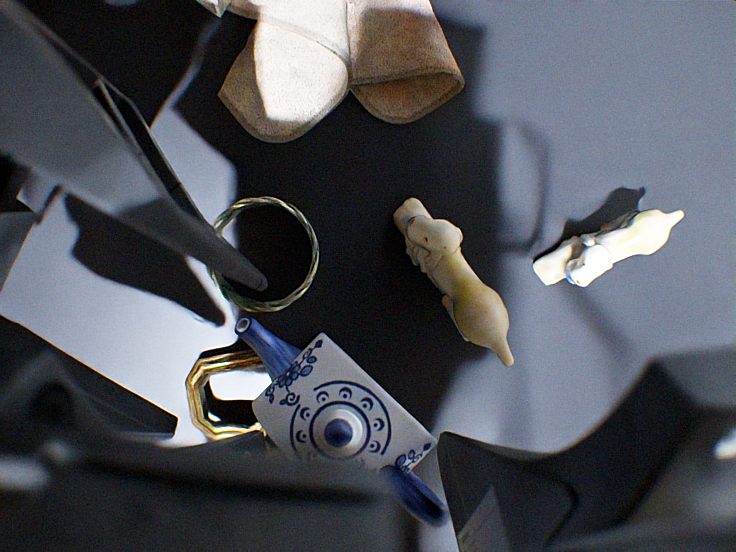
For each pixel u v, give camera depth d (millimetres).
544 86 200
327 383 139
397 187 196
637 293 216
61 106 54
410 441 137
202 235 97
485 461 95
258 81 178
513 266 205
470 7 192
